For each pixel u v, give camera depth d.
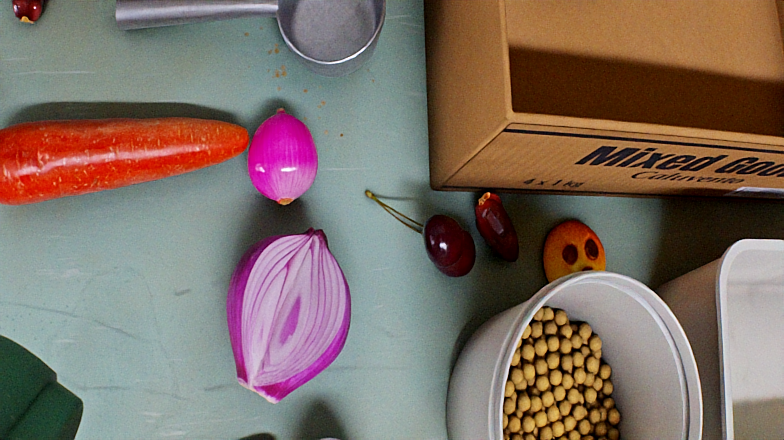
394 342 0.430
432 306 0.440
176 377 0.394
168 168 0.388
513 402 0.410
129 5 0.404
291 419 0.407
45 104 0.399
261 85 0.436
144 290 0.397
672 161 0.403
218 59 0.431
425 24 0.468
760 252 0.401
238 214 0.419
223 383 0.400
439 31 0.436
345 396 0.417
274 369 0.364
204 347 0.401
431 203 0.452
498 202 0.446
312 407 0.411
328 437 0.410
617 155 0.389
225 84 0.430
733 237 0.511
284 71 0.440
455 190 0.452
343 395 0.417
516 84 0.478
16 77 0.396
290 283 0.379
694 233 0.502
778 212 0.528
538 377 0.420
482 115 0.361
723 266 0.385
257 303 0.361
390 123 0.454
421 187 0.452
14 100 0.394
